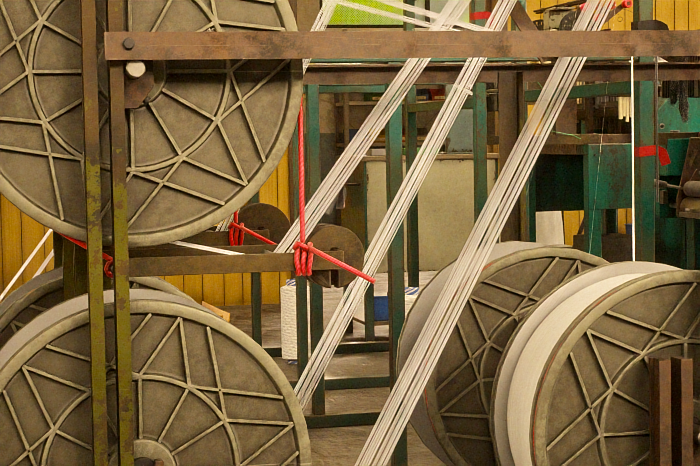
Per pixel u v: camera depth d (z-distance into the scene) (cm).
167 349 211.5
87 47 200.6
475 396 279.6
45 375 207.0
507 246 297.0
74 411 209.0
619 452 227.6
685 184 472.2
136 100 204.3
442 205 684.5
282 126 212.7
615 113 597.7
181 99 209.2
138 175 208.5
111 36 199.1
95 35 200.8
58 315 224.2
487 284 279.0
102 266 202.5
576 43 213.7
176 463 212.2
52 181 206.7
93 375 203.0
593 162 582.1
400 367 293.3
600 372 226.3
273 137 213.3
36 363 207.5
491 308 279.4
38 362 207.6
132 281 263.3
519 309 279.7
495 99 599.1
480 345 279.3
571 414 225.6
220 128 210.7
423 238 683.3
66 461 209.1
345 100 1229.4
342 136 1267.5
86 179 201.8
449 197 685.1
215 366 212.2
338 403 527.9
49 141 206.4
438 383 277.9
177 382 211.1
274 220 275.6
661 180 485.5
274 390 215.2
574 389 225.5
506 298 280.0
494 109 599.3
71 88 206.7
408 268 656.4
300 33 204.7
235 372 213.8
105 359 209.6
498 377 240.6
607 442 227.1
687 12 900.6
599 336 225.0
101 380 203.2
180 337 211.6
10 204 817.7
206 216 210.7
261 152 212.1
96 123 201.4
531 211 650.8
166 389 211.7
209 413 213.3
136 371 210.6
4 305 275.8
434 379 276.5
